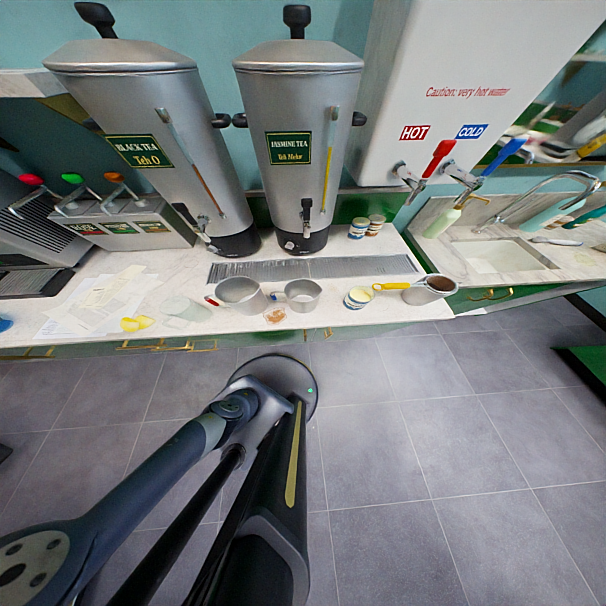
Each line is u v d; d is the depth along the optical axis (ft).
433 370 3.816
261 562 0.584
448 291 1.333
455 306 3.061
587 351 3.525
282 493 0.853
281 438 1.373
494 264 2.667
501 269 2.585
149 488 0.660
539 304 4.808
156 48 0.705
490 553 2.430
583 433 3.191
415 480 2.841
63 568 0.400
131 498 0.598
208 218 1.317
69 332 1.437
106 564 2.376
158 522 2.587
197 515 1.031
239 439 1.767
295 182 1.115
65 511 2.648
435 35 0.693
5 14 0.848
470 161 1.179
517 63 0.777
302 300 1.615
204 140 0.943
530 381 3.691
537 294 3.338
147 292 1.669
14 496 2.736
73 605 2.049
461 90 0.847
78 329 1.445
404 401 3.479
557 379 3.713
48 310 1.537
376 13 0.855
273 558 0.613
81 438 3.145
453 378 3.723
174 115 0.805
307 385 2.940
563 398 3.511
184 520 0.975
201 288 1.707
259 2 0.862
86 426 3.245
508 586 2.280
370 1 0.879
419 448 3.069
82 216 1.534
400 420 3.301
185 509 1.045
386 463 2.958
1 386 3.629
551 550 2.445
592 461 2.974
